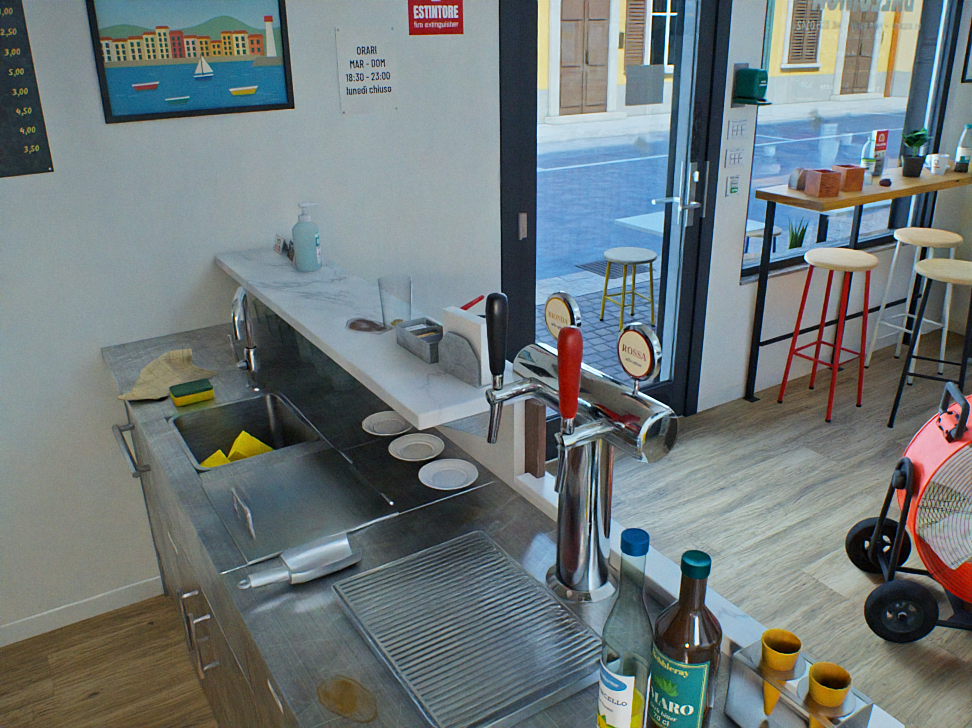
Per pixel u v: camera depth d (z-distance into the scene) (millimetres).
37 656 2434
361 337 1763
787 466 3431
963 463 2374
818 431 3718
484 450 1668
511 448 1571
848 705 941
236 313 1803
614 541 1370
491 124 2825
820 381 4233
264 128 2416
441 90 2683
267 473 1648
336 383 2082
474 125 2790
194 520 1508
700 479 3348
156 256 2367
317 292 2067
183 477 1655
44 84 2075
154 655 2440
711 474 3383
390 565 1333
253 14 2289
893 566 2424
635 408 1083
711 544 2928
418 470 1669
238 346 2336
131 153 2242
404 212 2754
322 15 2399
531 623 1198
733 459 3495
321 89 2470
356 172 2617
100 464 2471
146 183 2288
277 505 1537
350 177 2611
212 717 2214
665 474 3390
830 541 2927
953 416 2342
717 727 1042
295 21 2364
